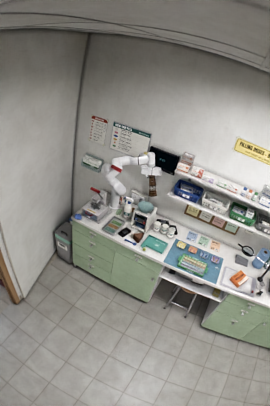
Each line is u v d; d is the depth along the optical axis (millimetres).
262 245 2399
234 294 2054
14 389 1475
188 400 1779
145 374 2010
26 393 1490
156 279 2408
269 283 2162
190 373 2072
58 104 2114
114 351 2185
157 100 2169
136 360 2139
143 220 2415
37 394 1526
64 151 2610
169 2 264
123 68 2136
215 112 2003
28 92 1584
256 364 2176
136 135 2426
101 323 2442
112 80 2243
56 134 2294
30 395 1487
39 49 1462
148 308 2732
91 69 2266
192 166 2303
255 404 1688
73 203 3313
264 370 2093
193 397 1813
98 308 2597
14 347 1887
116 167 2222
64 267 2963
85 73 2315
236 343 2439
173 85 2037
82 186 3084
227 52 1076
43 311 2373
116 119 2439
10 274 2097
